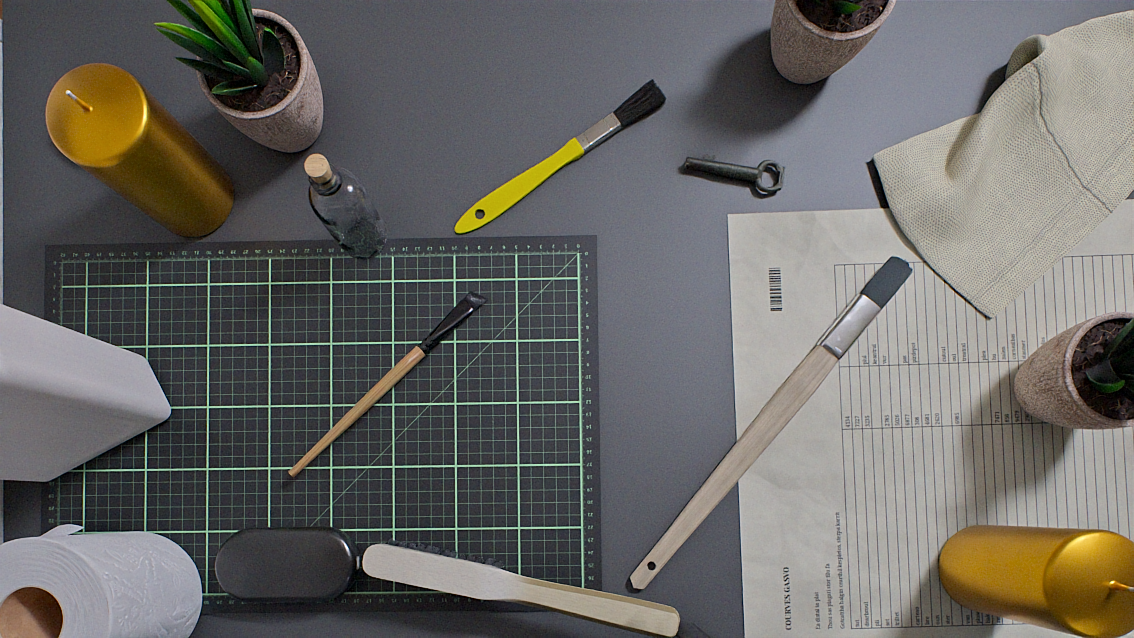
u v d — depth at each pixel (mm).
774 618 479
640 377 487
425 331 488
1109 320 420
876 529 480
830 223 488
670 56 495
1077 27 483
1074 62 467
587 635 481
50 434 419
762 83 493
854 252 487
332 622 484
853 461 482
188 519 486
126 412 440
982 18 492
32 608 411
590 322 487
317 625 484
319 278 491
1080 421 426
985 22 492
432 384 487
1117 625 367
